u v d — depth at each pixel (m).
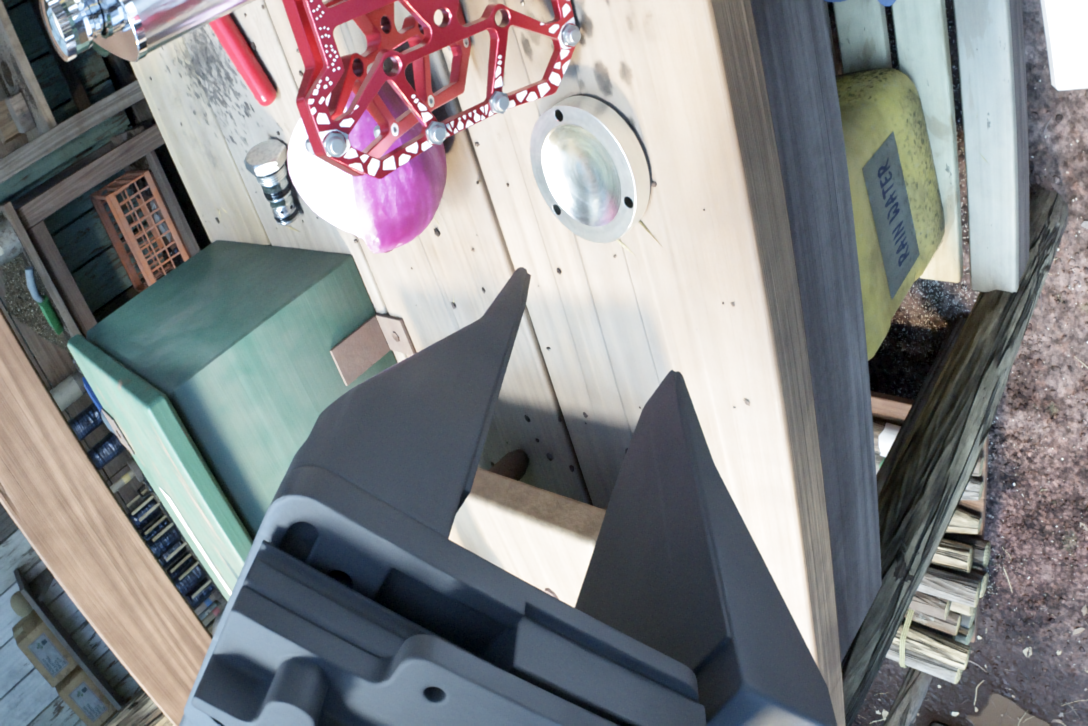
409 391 0.105
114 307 3.012
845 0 0.688
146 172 2.573
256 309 0.440
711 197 0.255
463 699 0.079
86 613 0.581
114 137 2.731
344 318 0.461
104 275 2.959
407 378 0.107
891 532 0.560
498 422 0.445
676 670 0.097
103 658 3.148
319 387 0.455
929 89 0.685
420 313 0.438
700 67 0.230
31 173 2.669
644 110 0.254
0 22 1.969
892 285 0.650
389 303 0.459
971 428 0.625
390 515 0.087
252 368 0.421
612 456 0.382
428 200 0.310
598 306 0.327
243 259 0.538
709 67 0.227
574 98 0.265
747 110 0.239
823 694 0.112
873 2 0.676
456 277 0.391
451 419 0.107
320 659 0.077
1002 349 0.685
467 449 0.104
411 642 0.078
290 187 0.457
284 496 0.082
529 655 0.086
